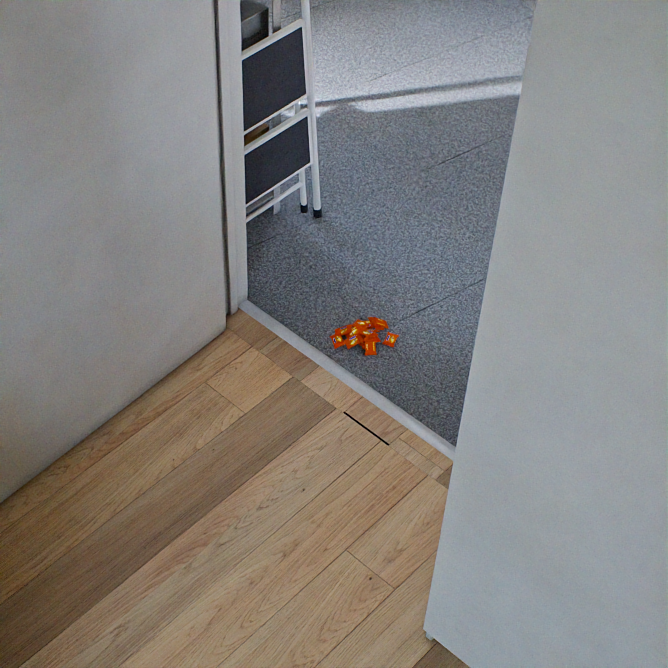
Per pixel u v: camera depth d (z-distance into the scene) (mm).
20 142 2422
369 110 4165
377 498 3064
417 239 3725
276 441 3180
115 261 2870
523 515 2204
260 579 2896
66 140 2523
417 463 3142
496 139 4072
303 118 3486
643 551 2010
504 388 2034
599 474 1980
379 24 4528
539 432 2033
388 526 3008
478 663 2646
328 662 2753
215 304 3323
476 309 3527
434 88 4261
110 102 2567
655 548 1983
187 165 2894
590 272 1739
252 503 3045
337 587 2886
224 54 2838
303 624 2817
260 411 3248
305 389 3304
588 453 1971
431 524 3015
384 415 3248
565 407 1947
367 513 3033
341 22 4531
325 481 3096
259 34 3320
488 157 4006
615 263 1694
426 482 3102
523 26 4541
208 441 3175
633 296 1704
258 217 3777
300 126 3492
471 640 2610
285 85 3357
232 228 3253
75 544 2951
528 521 2203
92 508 3023
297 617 2829
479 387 2083
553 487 2090
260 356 3382
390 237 3729
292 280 3591
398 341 3433
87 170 2623
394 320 3489
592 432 1934
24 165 2465
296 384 3316
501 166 3976
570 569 2192
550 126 1639
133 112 2642
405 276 3613
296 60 3342
